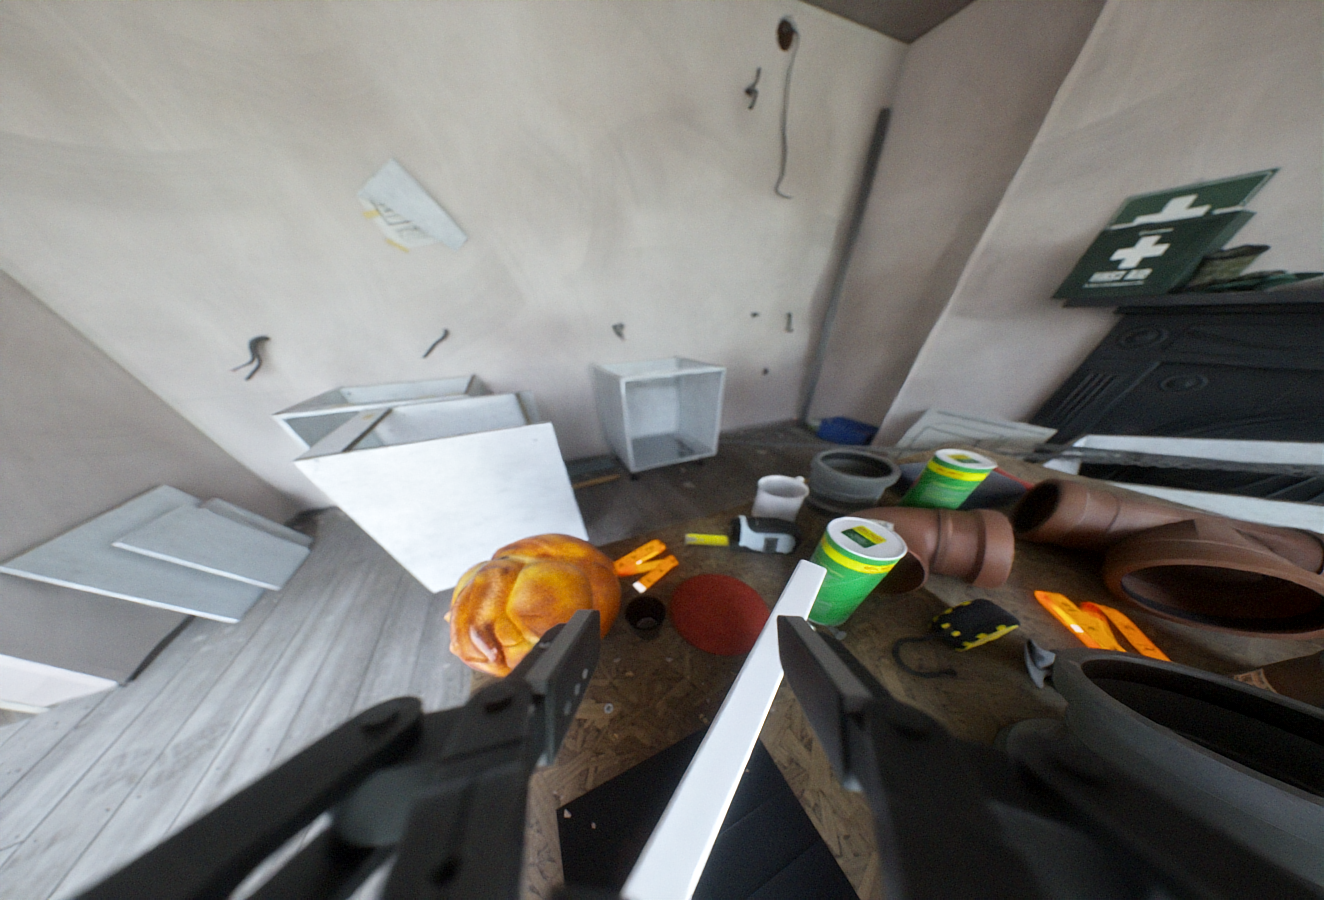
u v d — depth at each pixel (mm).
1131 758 175
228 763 741
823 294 2187
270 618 1107
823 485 538
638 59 1191
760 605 390
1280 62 731
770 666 131
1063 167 1031
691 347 2034
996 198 1407
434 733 54
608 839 221
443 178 1182
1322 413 794
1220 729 202
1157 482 1062
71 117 855
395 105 1043
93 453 1001
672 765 256
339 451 697
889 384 2069
